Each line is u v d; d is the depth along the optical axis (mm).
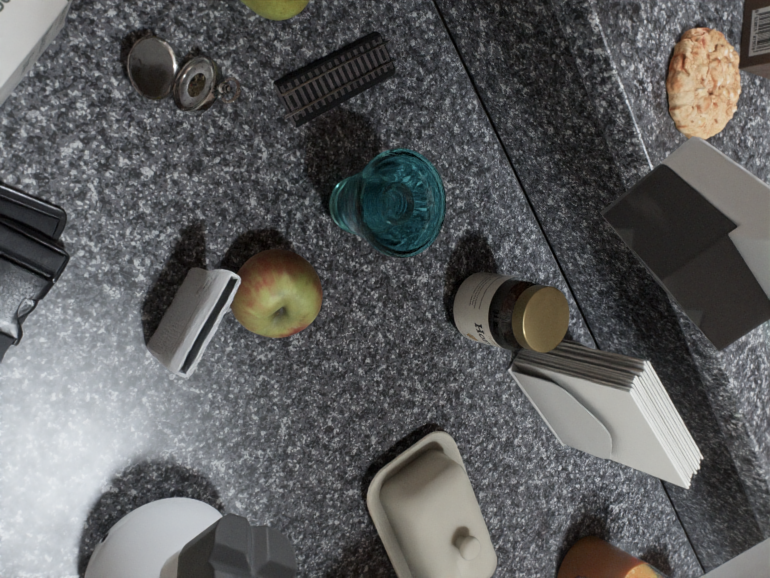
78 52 462
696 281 70
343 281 601
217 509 552
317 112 564
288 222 565
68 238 469
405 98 621
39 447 470
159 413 517
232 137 530
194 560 100
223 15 517
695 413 763
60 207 464
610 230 664
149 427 513
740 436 674
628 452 700
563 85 584
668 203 73
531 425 762
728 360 625
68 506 485
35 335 462
